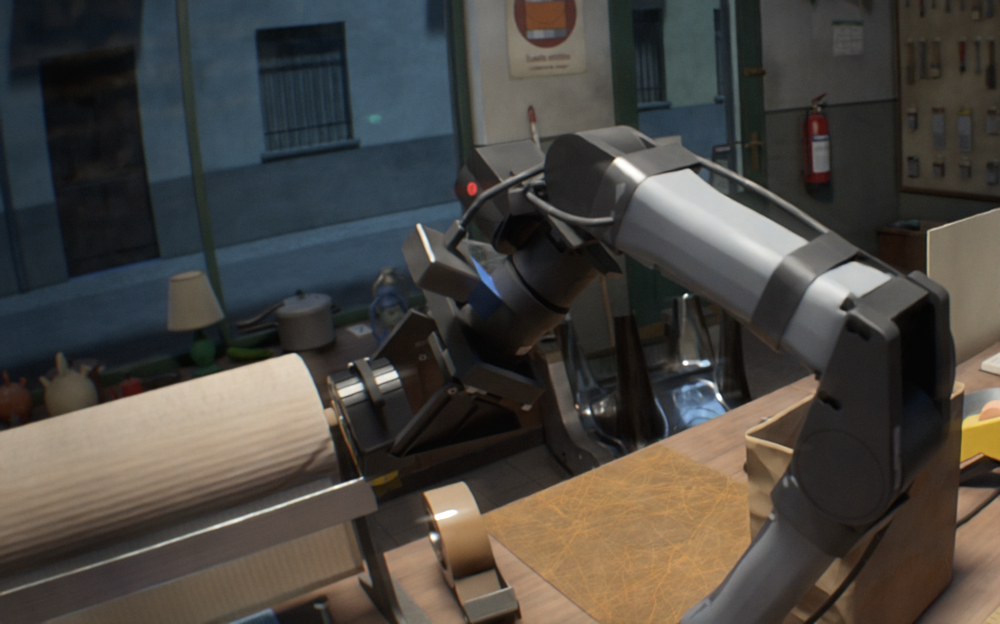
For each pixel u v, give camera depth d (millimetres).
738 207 494
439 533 792
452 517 798
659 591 851
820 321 430
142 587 516
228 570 591
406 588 848
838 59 4847
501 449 3113
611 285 3894
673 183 495
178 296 2397
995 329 1550
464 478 2965
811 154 4602
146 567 519
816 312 431
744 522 987
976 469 1021
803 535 468
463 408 562
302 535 621
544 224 564
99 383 2221
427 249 500
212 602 580
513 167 575
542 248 556
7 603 429
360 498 659
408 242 516
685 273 480
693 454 1178
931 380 479
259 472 606
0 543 440
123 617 519
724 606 529
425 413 540
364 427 535
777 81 4502
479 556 800
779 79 4512
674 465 1143
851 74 4952
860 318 400
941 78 4998
